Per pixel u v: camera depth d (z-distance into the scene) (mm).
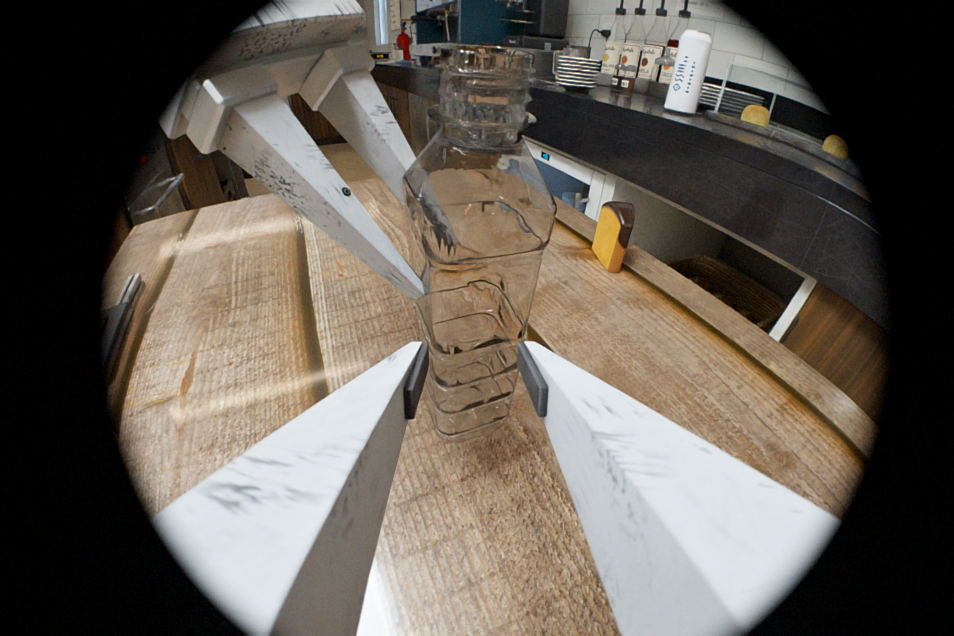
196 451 254
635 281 489
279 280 448
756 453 281
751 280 1086
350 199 121
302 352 349
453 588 201
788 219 447
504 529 231
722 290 952
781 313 775
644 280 492
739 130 586
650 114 605
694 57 589
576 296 452
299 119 3667
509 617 190
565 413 60
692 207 586
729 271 926
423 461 267
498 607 194
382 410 52
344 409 52
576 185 1373
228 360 334
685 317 429
